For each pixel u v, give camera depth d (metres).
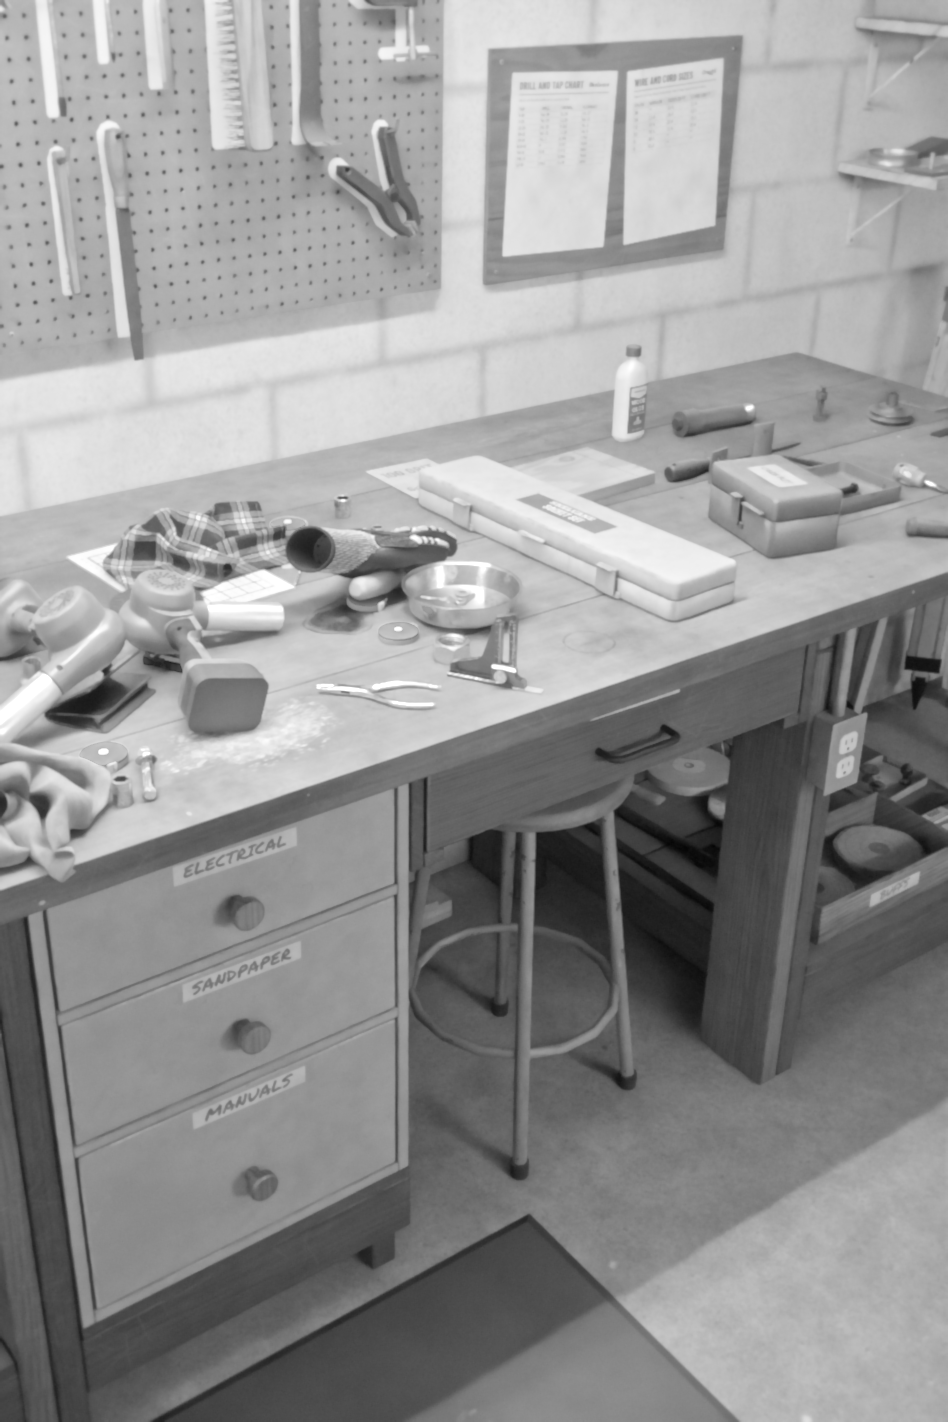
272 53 2.210
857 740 2.257
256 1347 2.085
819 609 2.011
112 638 1.675
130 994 1.702
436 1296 2.154
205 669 1.656
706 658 1.898
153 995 1.721
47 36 2.021
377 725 1.718
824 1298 2.174
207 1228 1.914
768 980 2.463
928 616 3.565
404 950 1.932
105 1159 1.772
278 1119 1.914
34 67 2.027
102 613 1.684
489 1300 2.149
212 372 2.375
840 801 2.947
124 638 1.695
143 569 2.070
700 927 2.630
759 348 3.056
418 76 2.360
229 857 1.709
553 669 1.846
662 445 2.580
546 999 2.741
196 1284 1.942
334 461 2.482
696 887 2.688
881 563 2.150
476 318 2.627
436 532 2.055
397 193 2.376
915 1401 2.029
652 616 1.983
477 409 2.703
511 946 2.875
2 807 1.519
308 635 1.917
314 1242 2.043
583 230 2.674
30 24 2.004
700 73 2.693
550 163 2.580
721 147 2.786
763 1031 2.506
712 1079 2.566
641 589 1.989
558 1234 2.268
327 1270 2.202
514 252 2.606
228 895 1.730
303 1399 2.005
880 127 3.020
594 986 2.775
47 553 2.131
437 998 2.738
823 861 2.752
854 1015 2.717
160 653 1.807
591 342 2.797
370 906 1.868
